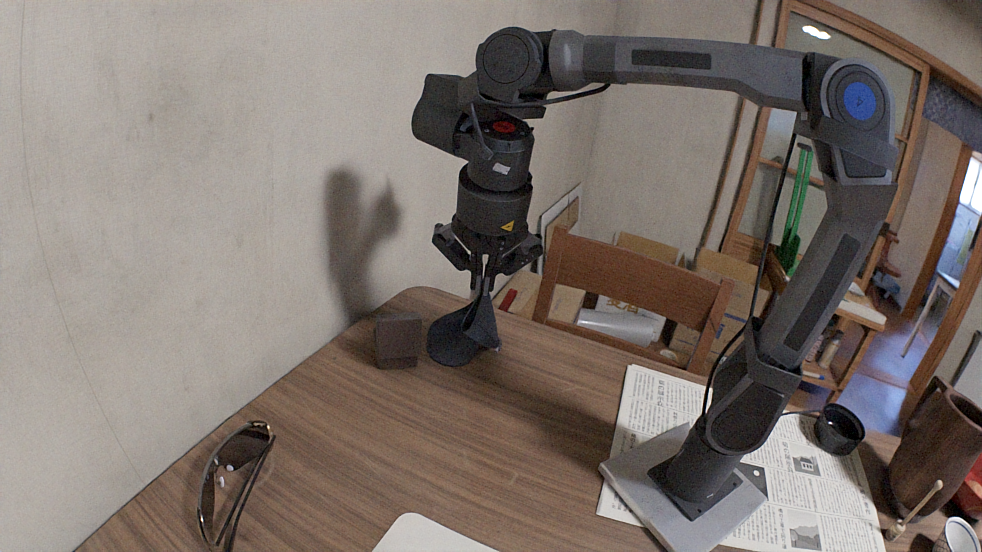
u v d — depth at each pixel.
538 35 0.320
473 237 0.460
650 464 0.446
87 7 0.160
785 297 0.313
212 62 0.297
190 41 0.266
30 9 0.115
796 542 0.354
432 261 0.881
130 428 0.305
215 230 0.372
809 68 0.230
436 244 0.478
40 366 0.202
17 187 0.159
